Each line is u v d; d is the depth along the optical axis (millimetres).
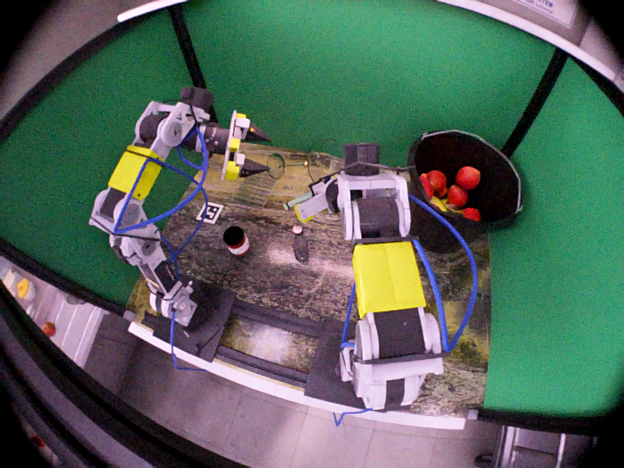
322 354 584
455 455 1060
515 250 605
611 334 223
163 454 53
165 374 1363
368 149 335
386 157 916
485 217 689
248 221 844
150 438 63
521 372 434
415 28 501
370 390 246
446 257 756
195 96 411
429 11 450
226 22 590
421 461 1071
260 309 658
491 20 405
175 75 685
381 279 264
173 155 803
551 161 476
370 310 249
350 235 311
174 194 860
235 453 1136
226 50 677
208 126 449
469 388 557
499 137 679
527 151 592
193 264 771
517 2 615
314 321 639
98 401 67
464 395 549
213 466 60
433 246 704
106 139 519
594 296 288
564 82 394
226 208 874
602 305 262
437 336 225
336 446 1162
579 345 291
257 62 701
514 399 417
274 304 704
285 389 592
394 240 283
